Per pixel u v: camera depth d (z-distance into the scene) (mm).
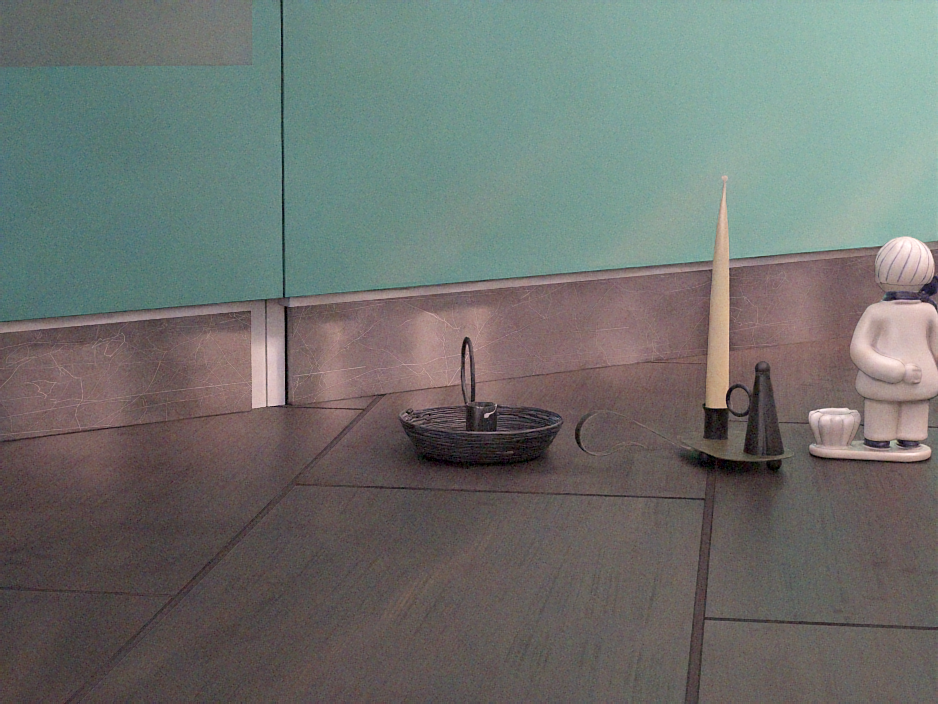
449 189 1880
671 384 1954
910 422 1616
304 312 1825
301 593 1225
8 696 1034
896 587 1247
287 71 1760
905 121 2245
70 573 1267
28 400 1674
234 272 1753
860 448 1624
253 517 1415
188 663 1090
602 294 2036
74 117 1645
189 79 1703
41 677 1064
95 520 1403
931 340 1616
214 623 1163
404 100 1838
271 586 1240
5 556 1307
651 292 2076
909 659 1104
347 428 1737
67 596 1216
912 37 2234
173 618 1172
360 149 1816
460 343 1936
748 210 2116
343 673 1074
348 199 1815
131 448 1642
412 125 1846
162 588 1235
